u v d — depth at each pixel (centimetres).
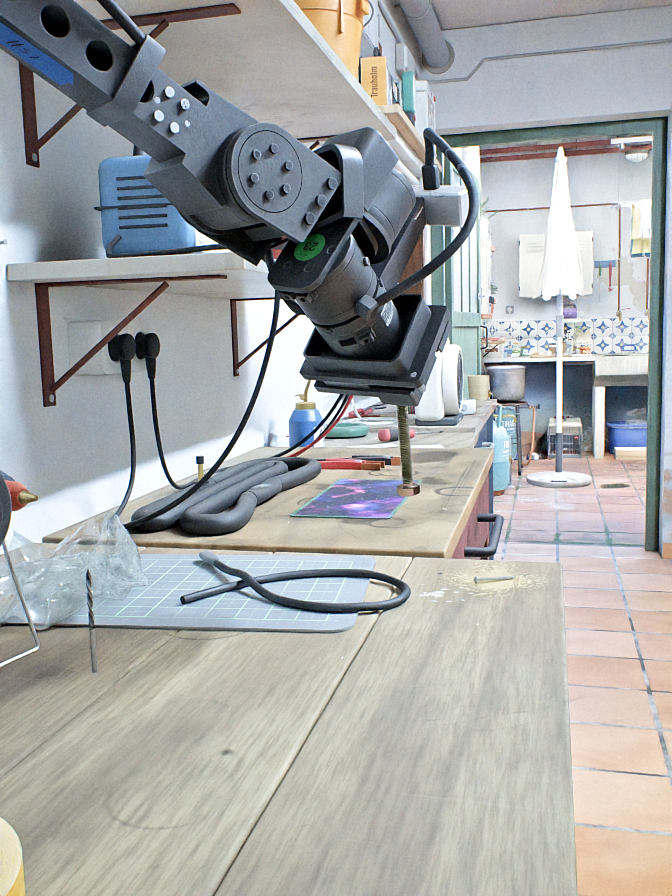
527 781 44.3
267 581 79.6
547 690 55.3
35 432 104.6
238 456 165.1
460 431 221.3
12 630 69.7
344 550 93.2
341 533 99.8
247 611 71.9
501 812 41.6
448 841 39.3
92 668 60.2
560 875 36.7
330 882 36.7
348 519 107.2
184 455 147.2
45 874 37.8
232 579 81.4
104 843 39.9
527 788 43.7
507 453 568.8
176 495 113.7
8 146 99.2
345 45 148.0
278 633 67.2
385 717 52.1
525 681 56.8
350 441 206.3
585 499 551.8
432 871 37.2
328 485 131.2
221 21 99.4
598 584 371.0
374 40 263.2
